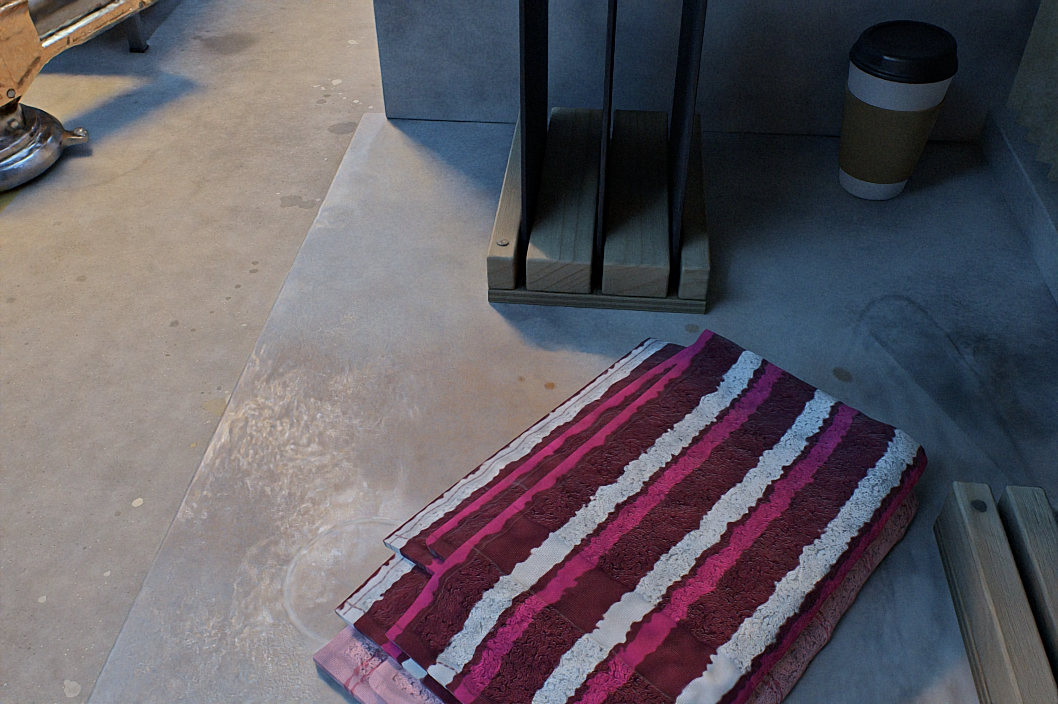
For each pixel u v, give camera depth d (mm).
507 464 473
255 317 1988
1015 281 607
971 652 407
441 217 667
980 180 695
